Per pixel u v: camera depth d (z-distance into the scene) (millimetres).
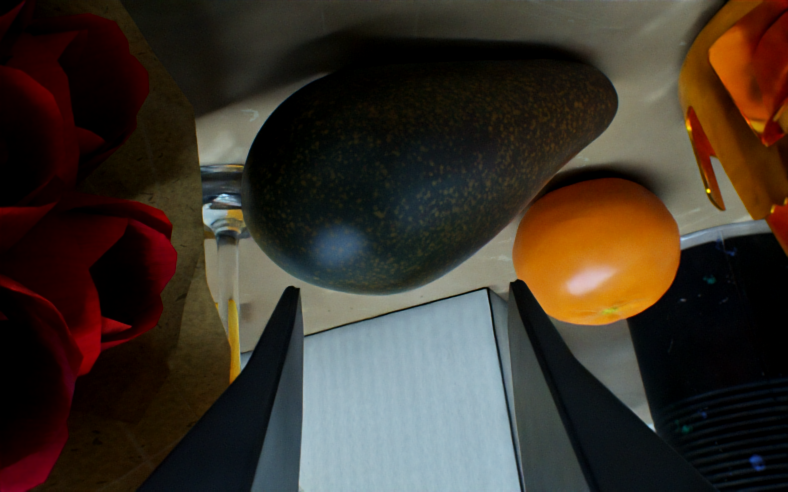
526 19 241
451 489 399
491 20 239
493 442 398
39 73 167
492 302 427
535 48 253
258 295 410
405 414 424
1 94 163
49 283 160
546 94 232
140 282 188
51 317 149
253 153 225
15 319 158
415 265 218
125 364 206
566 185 336
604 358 575
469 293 432
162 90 207
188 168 209
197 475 123
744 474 350
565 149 237
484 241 231
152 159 214
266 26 232
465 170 216
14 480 142
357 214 207
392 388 432
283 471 147
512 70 235
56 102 166
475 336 421
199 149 285
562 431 132
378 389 435
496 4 233
